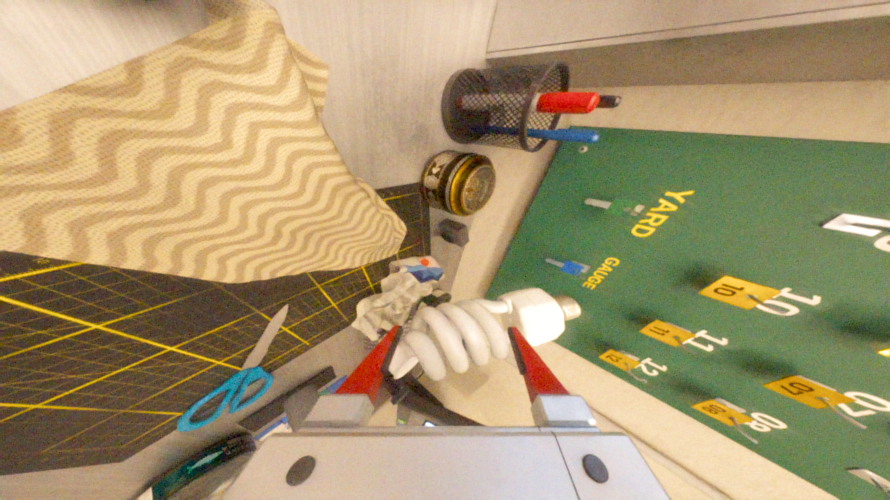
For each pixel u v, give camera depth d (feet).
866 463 0.684
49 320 0.330
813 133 0.535
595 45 0.517
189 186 0.355
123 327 0.398
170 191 0.345
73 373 0.383
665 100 0.656
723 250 0.678
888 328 0.556
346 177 0.482
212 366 0.572
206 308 0.483
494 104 0.559
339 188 0.482
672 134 0.640
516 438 0.198
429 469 0.176
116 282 0.360
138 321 0.409
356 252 0.663
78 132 0.267
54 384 0.373
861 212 0.511
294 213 0.457
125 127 0.289
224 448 0.739
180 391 0.546
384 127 0.559
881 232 0.507
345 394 0.269
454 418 1.388
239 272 0.477
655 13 0.446
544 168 0.944
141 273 0.375
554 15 0.538
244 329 0.580
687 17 0.426
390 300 0.966
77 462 0.465
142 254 0.361
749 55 0.456
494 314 1.560
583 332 1.110
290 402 0.883
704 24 0.418
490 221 1.237
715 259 0.697
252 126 0.354
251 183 0.396
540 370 0.315
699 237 0.698
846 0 0.335
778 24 0.375
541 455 0.187
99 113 0.270
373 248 0.698
